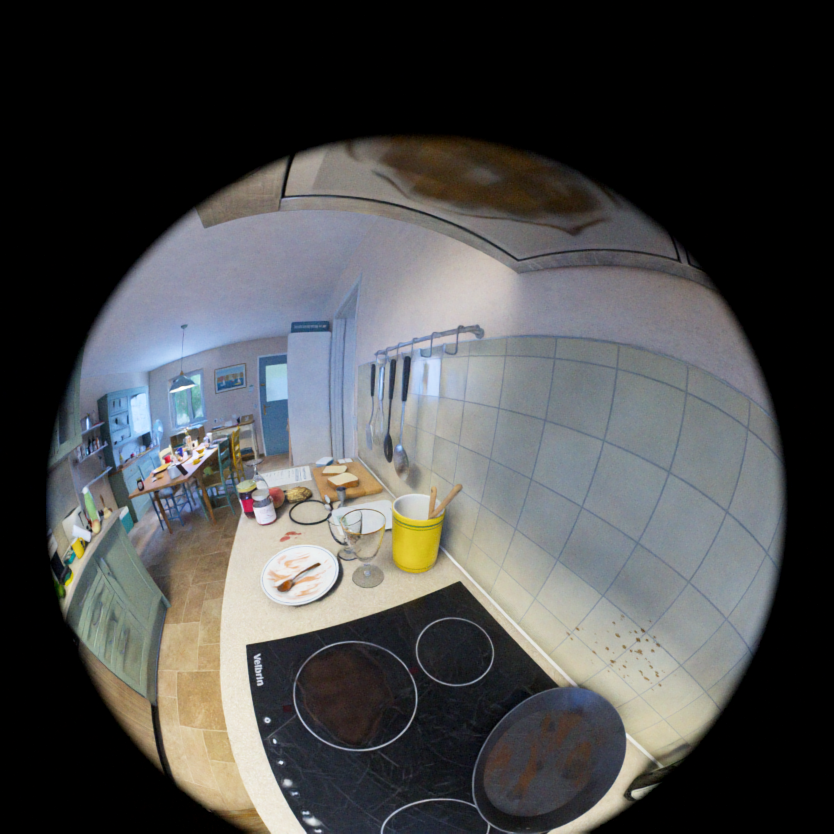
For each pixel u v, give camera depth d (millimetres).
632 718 129
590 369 207
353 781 134
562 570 310
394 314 640
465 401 445
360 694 276
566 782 88
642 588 185
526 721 222
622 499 212
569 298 187
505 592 438
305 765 140
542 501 332
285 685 259
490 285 293
